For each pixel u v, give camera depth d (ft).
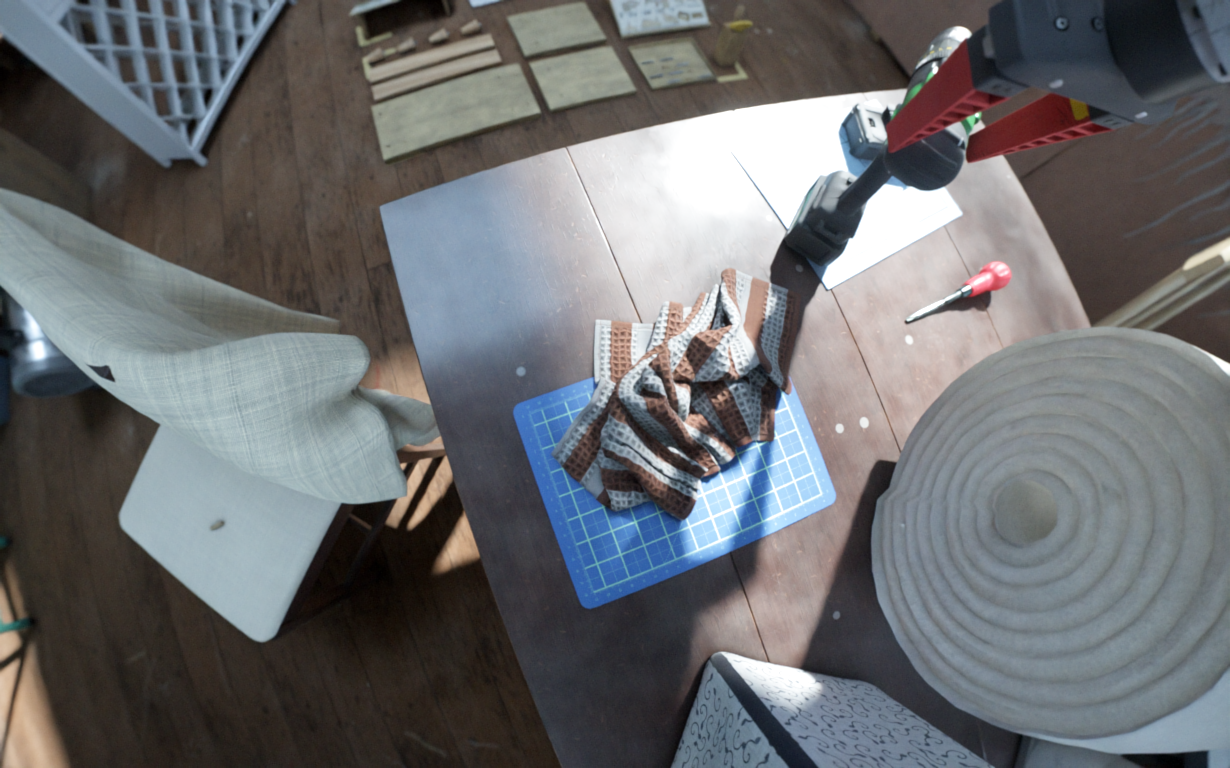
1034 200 3.767
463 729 3.248
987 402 0.994
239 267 3.827
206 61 3.915
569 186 1.454
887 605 1.127
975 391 1.050
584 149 1.484
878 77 4.679
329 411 1.246
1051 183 3.503
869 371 1.395
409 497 3.556
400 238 1.394
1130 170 2.683
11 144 2.774
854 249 1.464
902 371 1.401
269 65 4.293
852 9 4.924
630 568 1.246
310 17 4.456
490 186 1.441
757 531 1.280
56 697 2.947
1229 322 2.223
